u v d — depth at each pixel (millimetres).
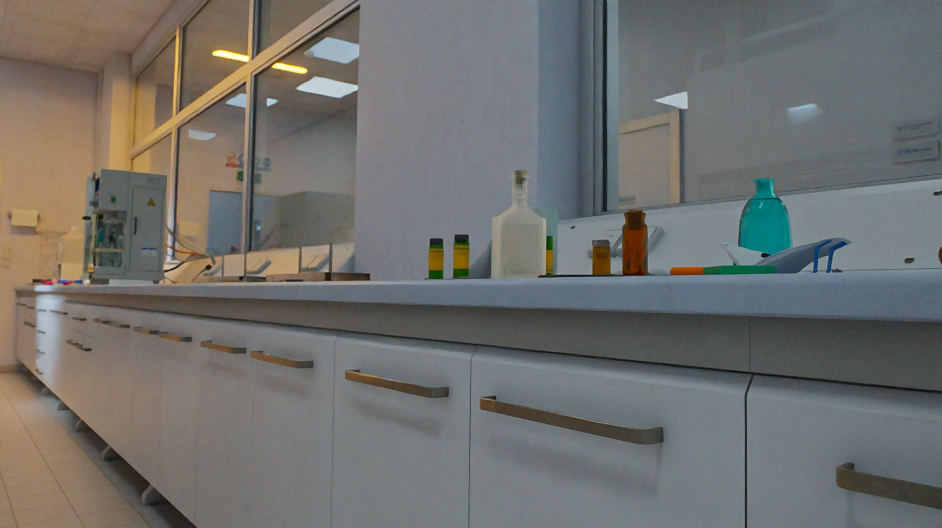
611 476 824
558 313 918
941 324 566
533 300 895
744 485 689
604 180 1967
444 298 1051
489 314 1032
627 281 776
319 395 1452
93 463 3457
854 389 621
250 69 4257
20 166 7261
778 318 678
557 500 892
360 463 1302
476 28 2165
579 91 2028
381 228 2573
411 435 1169
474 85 2160
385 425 1237
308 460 1480
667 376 775
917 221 1134
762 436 676
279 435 1609
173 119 5661
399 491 1191
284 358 1524
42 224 7365
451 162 2238
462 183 2186
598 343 861
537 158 1918
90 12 6036
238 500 1803
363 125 2721
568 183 1986
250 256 3748
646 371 801
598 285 808
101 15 6101
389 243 2522
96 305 3612
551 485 902
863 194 1269
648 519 779
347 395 1355
